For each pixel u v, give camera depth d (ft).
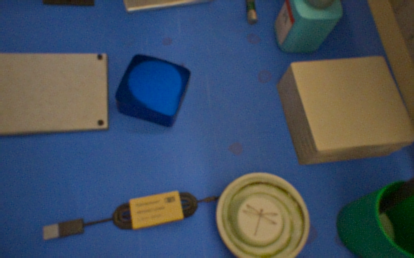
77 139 1.357
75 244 1.213
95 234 1.233
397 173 1.488
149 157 1.367
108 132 1.385
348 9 1.822
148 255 1.229
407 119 1.385
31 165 1.297
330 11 1.443
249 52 1.634
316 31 1.520
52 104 1.372
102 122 1.359
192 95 1.502
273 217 1.312
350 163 1.477
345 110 1.364
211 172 1.377
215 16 1.689
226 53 1.613
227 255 1.265
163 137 1.408
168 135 1.414
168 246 1.249
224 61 1.594
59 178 1.291
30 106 1.357
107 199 1.284
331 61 1.450
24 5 1.562
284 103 1.520
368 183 1.452
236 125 1.474
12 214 1.226
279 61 1.636
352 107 1.374
